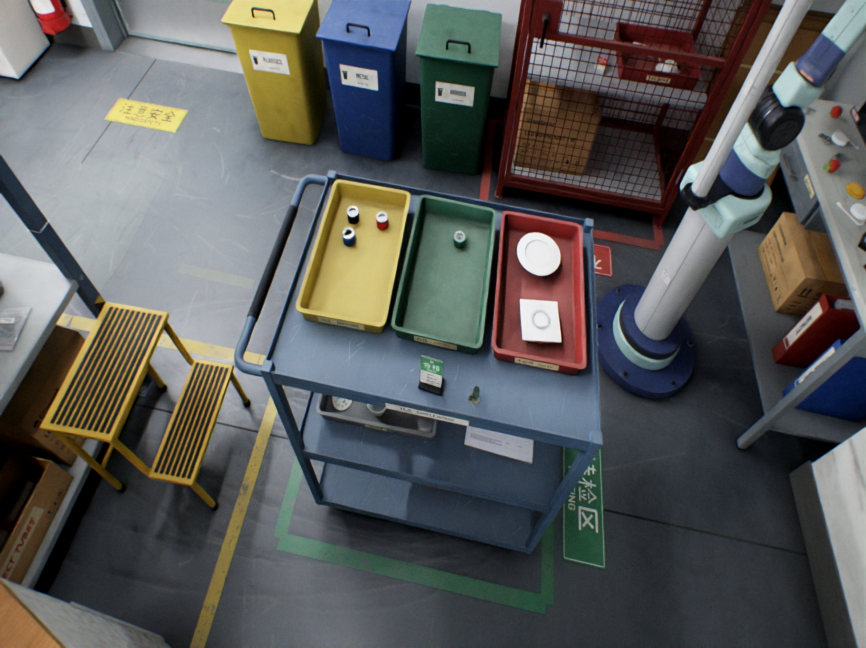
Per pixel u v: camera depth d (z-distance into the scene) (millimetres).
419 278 1226
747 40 1873
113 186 2542
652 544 1787
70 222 2412
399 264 1250
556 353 1137
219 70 3063
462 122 2460
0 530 1543
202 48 3167
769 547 1799
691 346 2155
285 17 2319
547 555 1753
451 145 2571
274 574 1686
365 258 1250
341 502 1669
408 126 2877
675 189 2386
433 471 1367
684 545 1790
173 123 2800
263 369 1064
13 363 1405
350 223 1302
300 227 2460
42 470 1685
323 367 1098
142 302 2203
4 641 887
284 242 1271
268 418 1960
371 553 1732
